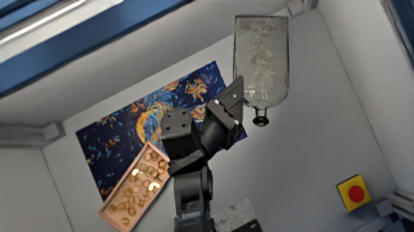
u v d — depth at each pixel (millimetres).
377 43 795
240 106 838
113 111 1144
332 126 1142
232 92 848
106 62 915
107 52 869
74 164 1136
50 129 1105
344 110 1145
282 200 1130
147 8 530
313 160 1137
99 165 1133
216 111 805
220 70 1151
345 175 1134
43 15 559
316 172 1135
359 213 1128
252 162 1136
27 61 526
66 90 952
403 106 801
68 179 1133
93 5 676
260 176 1134
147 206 1101
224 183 1133
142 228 1126
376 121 1052
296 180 1133
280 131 1141
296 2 1126
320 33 1157
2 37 569
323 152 1138
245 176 1134
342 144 1139
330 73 1151
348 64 1087
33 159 1086
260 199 1130
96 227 1126
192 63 1152
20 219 941
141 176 1126
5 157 981
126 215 1121
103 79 1000
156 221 1127
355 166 1136
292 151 1138
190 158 740
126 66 994
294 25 1159
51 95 937
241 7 1001
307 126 1142
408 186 1014
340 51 1113
